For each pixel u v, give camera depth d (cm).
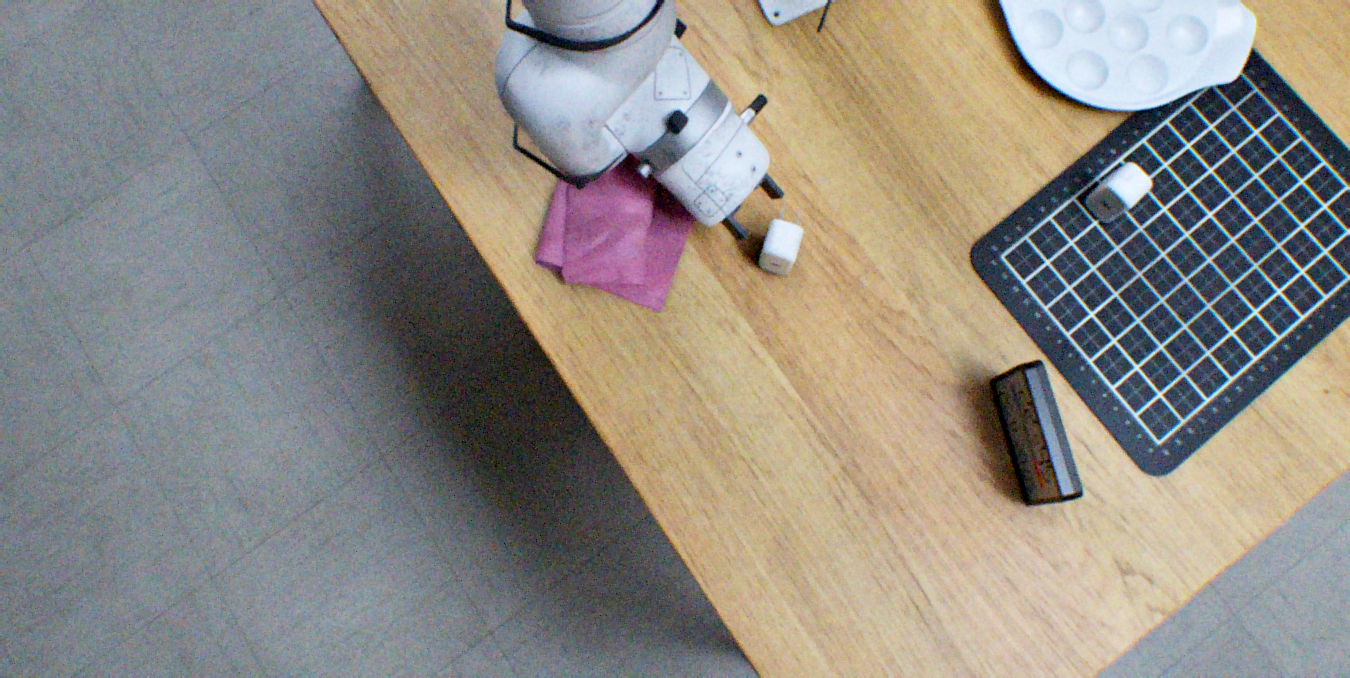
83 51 167.1
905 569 73.4
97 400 154.7
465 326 156.0
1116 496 74.2
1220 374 75.6
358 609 147.4
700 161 71.2
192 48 166.8
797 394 76.2
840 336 77.1
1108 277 77.4
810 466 75.1
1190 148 79.4
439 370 154.6
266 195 161.1
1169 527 73.6
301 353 155.6
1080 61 80.7
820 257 78.4
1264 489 74.0
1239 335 76.2
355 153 162.3
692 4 83.2
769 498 74.7
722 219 74.7
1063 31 80.4
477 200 80.0
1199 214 78.3
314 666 145.8
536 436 152.2
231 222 160.3
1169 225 78.1
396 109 81.8
